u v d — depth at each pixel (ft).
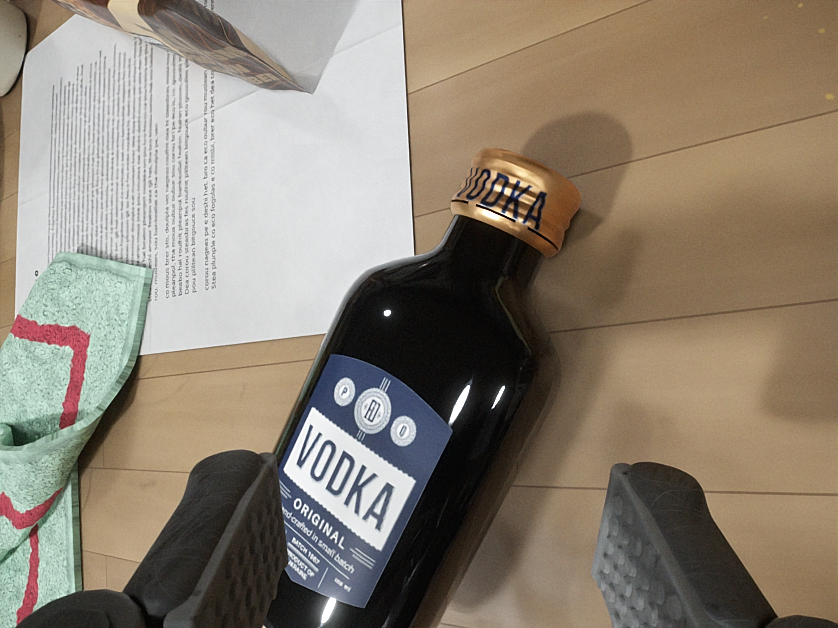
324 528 0.448
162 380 0.832
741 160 0.436
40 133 1.098
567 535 0.496
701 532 0.245
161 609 0.207
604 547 0.306
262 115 0.739
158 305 0.843
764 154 0.428
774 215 0.422
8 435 0.945
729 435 0.432
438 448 0.415
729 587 0.216
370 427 0.440
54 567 0.958
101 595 0.210
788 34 0.422
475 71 0.571
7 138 1.192
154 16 0.557
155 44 0.735
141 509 0.846
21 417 0.994
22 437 1.001
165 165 0.853
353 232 0.643
